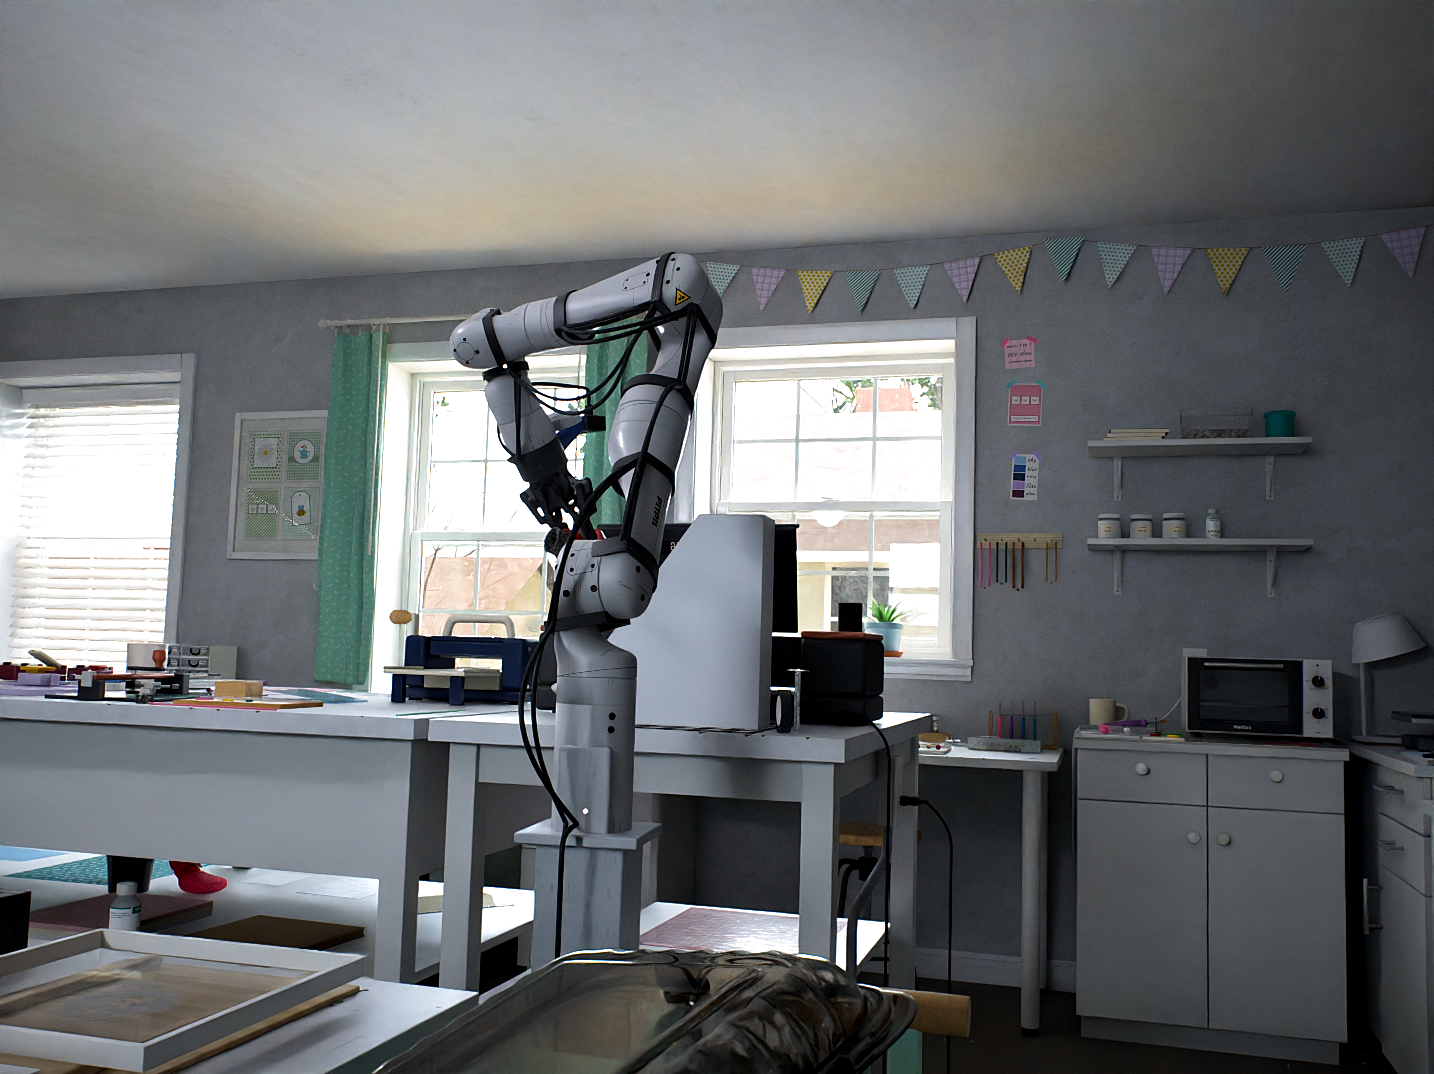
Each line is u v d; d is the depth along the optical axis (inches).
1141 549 158.79
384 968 75.60
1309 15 110.11
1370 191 150.05
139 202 166.36
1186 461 159.59
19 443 221.52
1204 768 135.22
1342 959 129.86
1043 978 155.44
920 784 165.29
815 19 113.31
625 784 57.10
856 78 124.64
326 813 78.10
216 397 202.11
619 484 62.06
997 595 164.69
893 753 85.46
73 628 215.26
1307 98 126.11
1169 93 125.90
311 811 78.41
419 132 140.92
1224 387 159.10
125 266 195.41
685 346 63.00
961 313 169.39
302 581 194.52
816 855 68.90
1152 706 158.09
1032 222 164.02
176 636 199.50
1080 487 162.97
